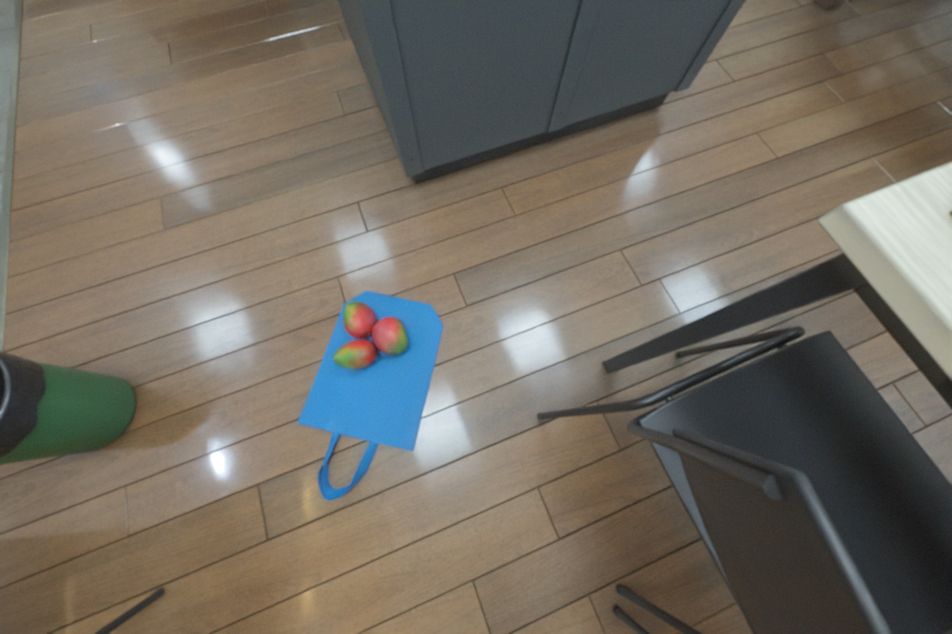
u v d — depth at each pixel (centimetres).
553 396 97.0
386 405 95.1
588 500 88.4
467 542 85.6
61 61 142.1
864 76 137.3
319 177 122.2
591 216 116.4
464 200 118.8
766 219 115.8
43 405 74.4
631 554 84.5
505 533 86.2
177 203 118.9
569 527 86.5
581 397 96.9
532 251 112.2
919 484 49.1
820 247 112.2
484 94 94.1
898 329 33.5
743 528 26.0
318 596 82.0
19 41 145.8
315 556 84.7
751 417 52.2
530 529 86.4
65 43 145.7
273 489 89.6
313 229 115.3
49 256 112.3
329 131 129.2
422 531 86.3
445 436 93.7
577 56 93.3
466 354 101.1
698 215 116.4
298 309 105.9
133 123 130.9
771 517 21.8
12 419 68.8
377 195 119.8
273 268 110.6
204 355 101.3
